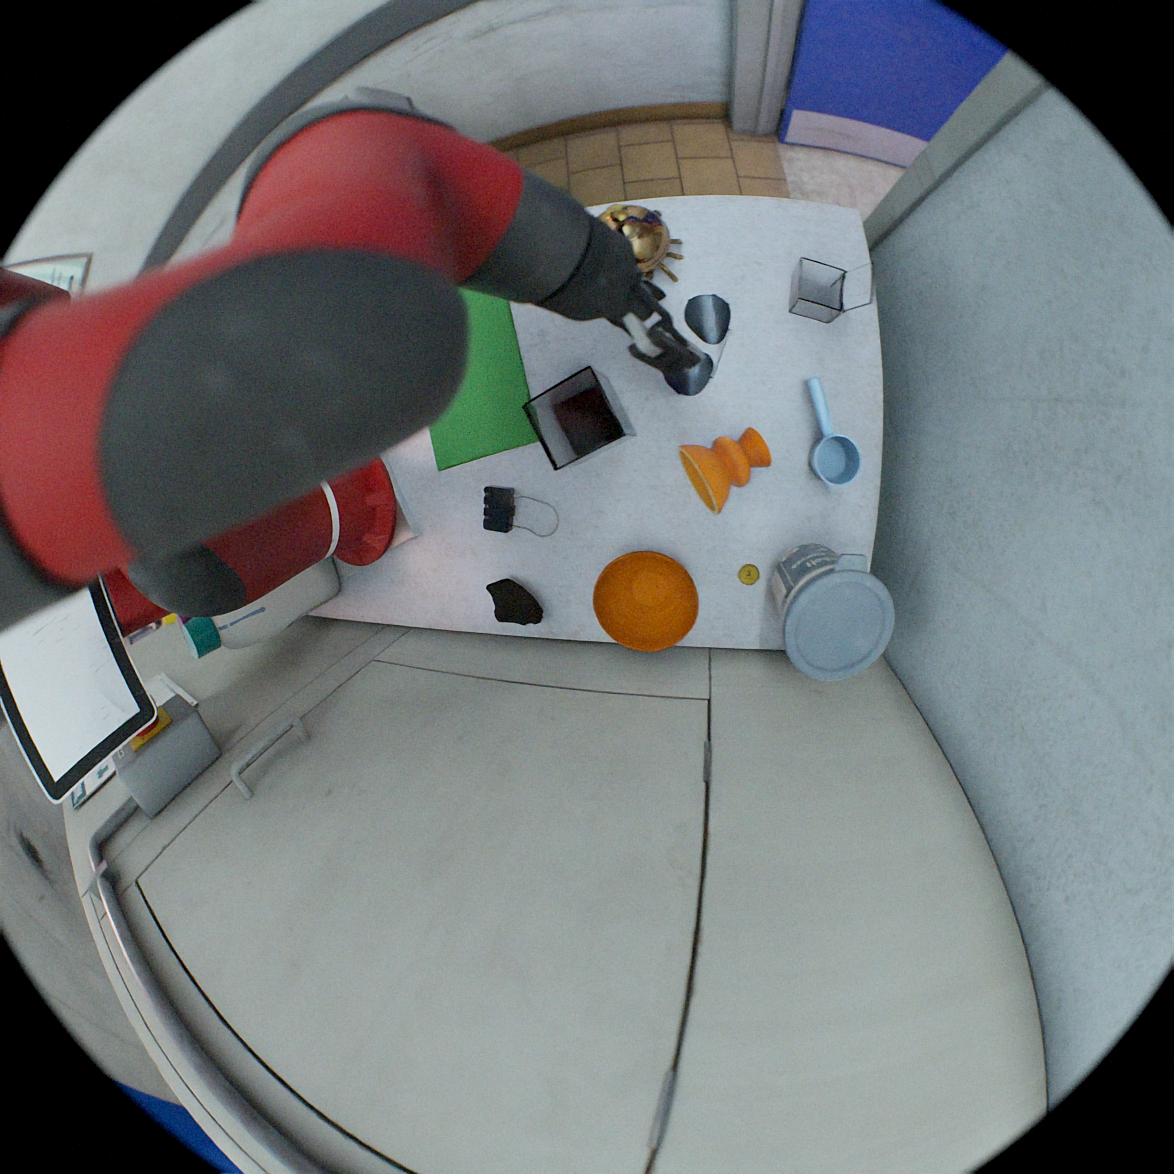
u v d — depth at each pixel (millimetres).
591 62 374
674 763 315
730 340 335
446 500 491
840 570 281
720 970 147
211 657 520
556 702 410
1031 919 75
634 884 212
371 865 216
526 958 164
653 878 215
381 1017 110
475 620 558
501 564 509
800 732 327
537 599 516
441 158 77
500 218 118
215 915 127
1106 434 69
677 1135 53
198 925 111
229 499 58
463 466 465
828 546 394
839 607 294
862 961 124
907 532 363
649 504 430
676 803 275
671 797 281
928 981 90
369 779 300
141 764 182
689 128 663
